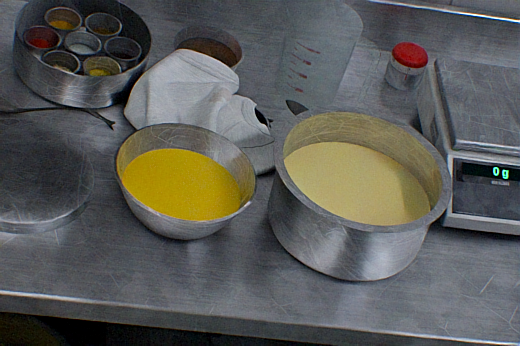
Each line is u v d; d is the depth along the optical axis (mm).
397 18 2579
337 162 2285
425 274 2239
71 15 2440
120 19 2461
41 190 2160
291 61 2409
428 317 2175
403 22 2586
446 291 2222
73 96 2319
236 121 2320
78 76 2293
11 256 2088
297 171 2250
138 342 2540
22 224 2112
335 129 2300
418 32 2602
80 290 2069
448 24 2594
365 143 2320
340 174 2266
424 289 2216
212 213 2171
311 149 2294
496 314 2210
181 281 2122
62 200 2155
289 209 2164
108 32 2449
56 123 2306
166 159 2233
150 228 2153
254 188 2173
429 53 2633
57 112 2325
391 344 2155
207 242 2190
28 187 2159
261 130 2328
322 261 2169
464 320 2187
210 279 2137
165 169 2217
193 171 2227
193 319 2095
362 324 2137
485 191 2314
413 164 2292
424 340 2154
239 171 2227
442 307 2196
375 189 2258
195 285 2123
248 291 2136
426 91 2461
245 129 2297
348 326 2129
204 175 2226
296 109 2429
